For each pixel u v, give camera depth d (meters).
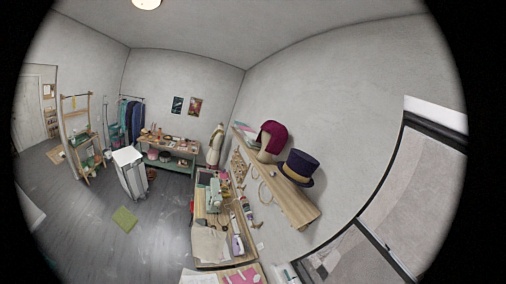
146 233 0.759
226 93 2.459
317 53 0.532
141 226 0.801
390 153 0.124
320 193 0.427
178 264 0.594
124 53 1.049
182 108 2.285
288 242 0.459
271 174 0.620
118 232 0.440
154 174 1.783
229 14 0.607
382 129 0.171
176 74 1.950
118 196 0.907
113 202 0.743
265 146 0.733
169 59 1.743
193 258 0.775
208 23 0.787
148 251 0.534
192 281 0.254
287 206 0.396
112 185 0.959
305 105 0.659
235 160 1.552
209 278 0.323
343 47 0.307
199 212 0.983
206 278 0.316
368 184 0.198
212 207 0.983
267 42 0.977
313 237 0.337
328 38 0.397
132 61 1.357
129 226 0.649
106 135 1.320
